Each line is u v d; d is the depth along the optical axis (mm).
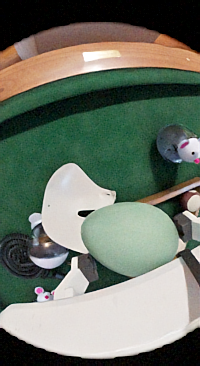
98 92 287
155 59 243
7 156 283
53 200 284
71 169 302
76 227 294
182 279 56
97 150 311
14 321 55
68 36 359
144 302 54
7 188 295
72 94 246
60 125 290
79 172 310
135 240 90
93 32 388
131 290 62
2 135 272
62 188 299
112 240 94
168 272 63
